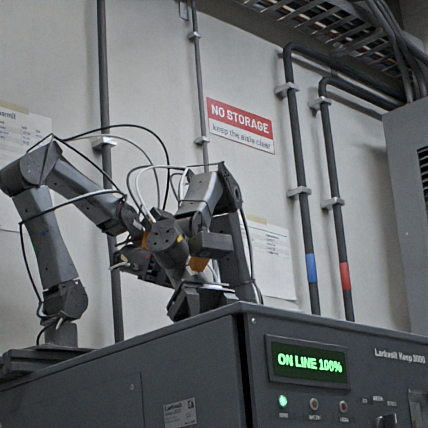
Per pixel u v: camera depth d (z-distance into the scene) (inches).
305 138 116.88
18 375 70.89
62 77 90.71
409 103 120.18
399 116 121.10
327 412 60.63
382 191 126.80
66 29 92.13
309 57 121.08
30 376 70.11
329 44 122.63
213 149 104.44
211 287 71.53
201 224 73.45
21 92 86.76
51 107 89.08
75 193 78.66
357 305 117.77
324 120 117.17
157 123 98.97
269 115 112.69
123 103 95.98
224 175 81.63
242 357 61.67
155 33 101.30
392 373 66.46
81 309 75.72
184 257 72.03
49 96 89.13
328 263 115.22
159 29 101.87
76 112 91.24
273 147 111.96
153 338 61.52
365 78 125.52
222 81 107.75
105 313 89.43
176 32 103.76
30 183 74.25
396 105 134.08
